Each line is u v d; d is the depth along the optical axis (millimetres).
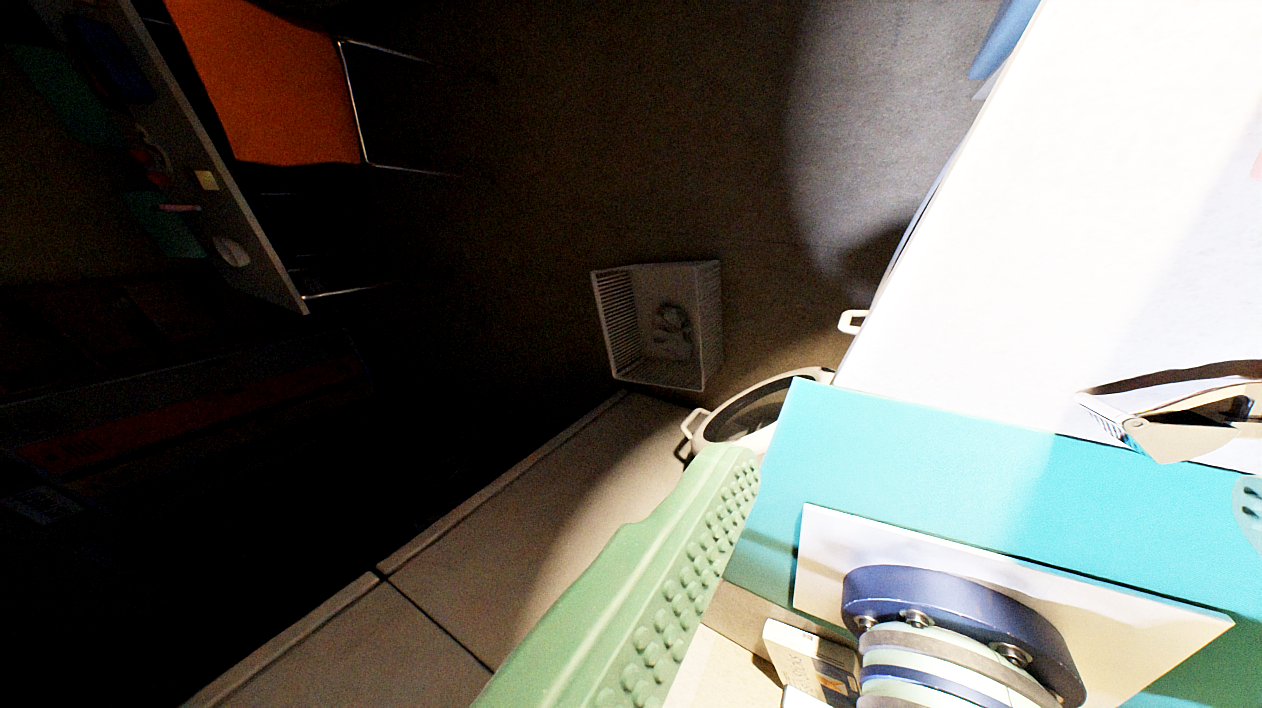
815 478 374
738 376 1393
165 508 2801
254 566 3312
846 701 527
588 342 1716
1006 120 189
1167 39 155
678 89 988
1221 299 185
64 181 1937
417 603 787
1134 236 188
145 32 923
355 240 2297
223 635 2816
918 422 293
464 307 2085
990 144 196
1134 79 164
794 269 1086
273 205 2616
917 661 301
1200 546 243
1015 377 246
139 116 1194
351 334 3049
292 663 679
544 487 1112
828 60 814
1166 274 190
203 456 2532
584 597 52
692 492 71
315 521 3830
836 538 393
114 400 2099
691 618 56
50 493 2078
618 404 1573
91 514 2490
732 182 1044
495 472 3264
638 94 1043
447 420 3170
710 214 1122
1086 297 209
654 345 1517
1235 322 187
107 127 1521
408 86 1440
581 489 1111
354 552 3497
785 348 1235
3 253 1875
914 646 309
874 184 889
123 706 2517
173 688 2617
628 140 1126
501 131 1337
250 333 2695
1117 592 276
